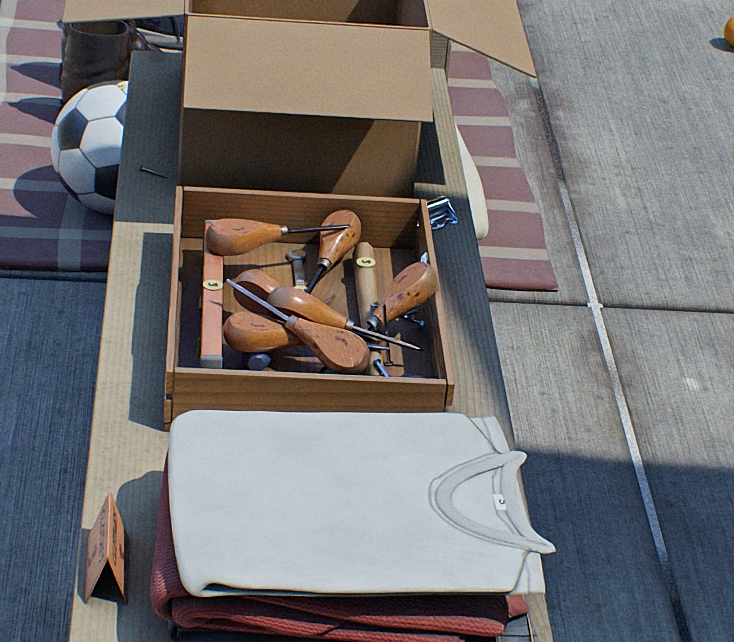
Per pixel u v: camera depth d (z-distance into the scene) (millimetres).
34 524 2725
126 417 2203
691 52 4219
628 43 4227
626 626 2662
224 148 2608
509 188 3622
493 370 2348
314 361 2308
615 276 3419
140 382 2261
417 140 2620
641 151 3817
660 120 3936
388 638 1876
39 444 2875
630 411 3085
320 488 1964
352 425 2047
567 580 2730
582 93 4005
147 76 2905
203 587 1823
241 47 2489
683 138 3879
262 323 2262
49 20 4036
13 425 2907
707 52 4226
